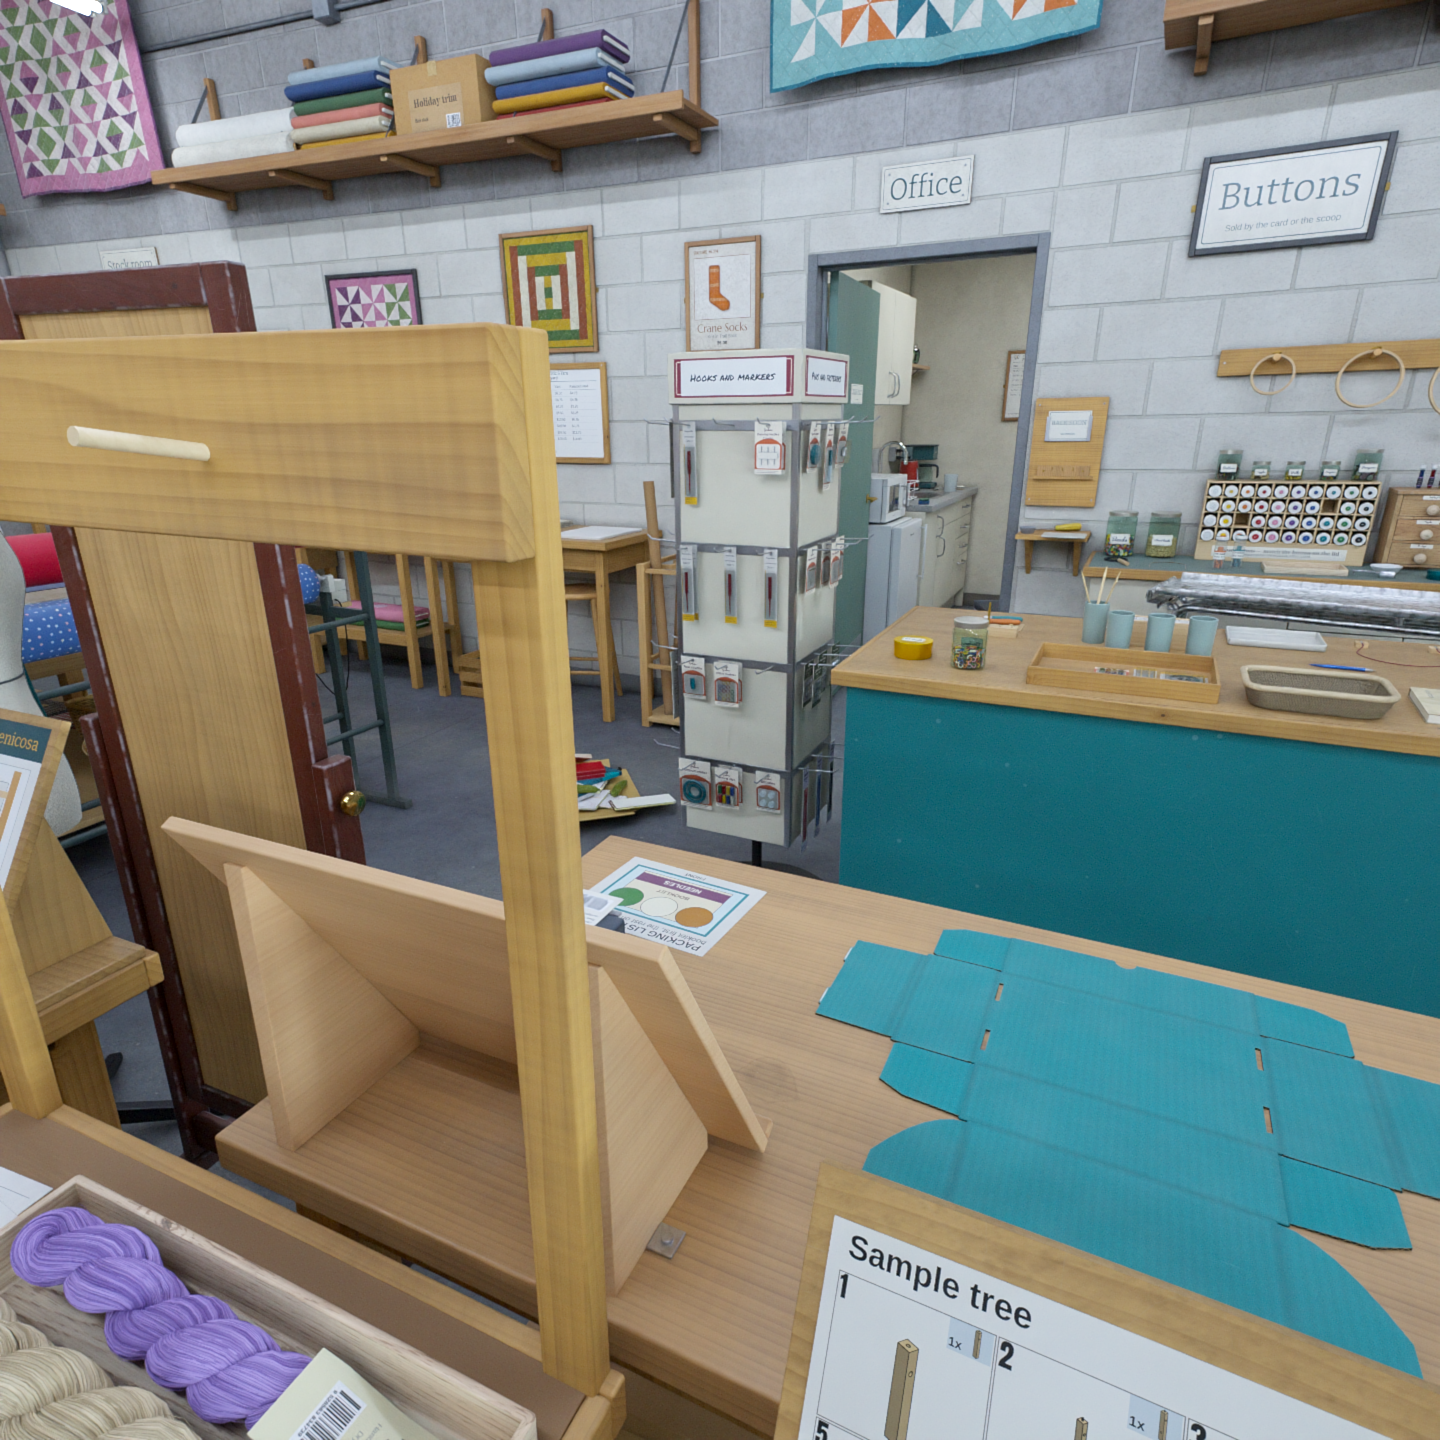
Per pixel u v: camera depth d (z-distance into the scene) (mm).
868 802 2164
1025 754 1966
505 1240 695
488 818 3445
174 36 5016
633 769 3909
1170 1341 373
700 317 4198
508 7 4179
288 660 1198
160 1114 1960
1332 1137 789
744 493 2279
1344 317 3228
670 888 1197
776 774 2453
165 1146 1929
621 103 3707
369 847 3223
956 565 6736
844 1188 431
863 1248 422
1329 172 3129
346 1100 827
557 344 4556
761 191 3934
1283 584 2928
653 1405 1043
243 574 1197
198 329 1100
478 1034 826
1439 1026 934
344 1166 765
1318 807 1756
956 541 6610
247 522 426
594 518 4778
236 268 1053
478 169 4475
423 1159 770
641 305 4317
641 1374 727
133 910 1531
